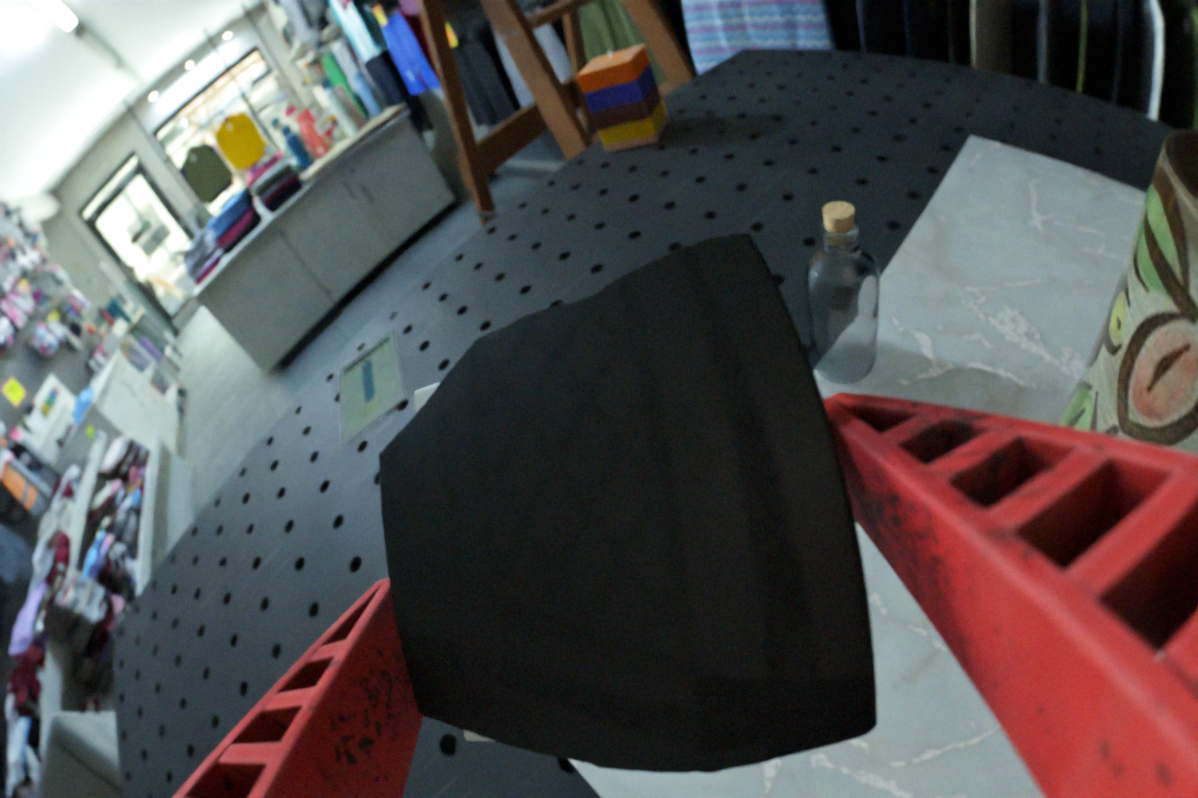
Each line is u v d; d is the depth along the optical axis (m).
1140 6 0.359
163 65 3.320
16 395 1.484
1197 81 0.276
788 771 0.162
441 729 0.221
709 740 0.051
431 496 0.064
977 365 0.241
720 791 0.166
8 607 0.907
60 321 2.384
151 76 3.281
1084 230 0.262
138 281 4.437
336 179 2.455
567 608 0.056
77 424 1.790
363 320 2.579
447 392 0.068
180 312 5.025
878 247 0.328
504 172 3.161
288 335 2.595
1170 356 0.066
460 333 0.442
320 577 0.317
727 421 0.057
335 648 0.054
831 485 0.052
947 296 0.278
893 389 0.254
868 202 0.364
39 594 0.929
